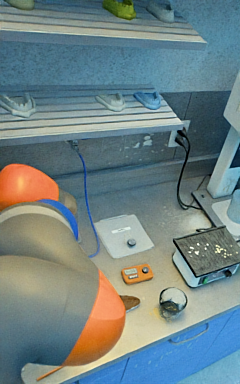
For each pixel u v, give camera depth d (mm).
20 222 612
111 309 541
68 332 490
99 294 535
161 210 1538
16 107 931
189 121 1453
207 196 1647
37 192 762
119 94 1093
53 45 989
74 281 511
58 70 1046
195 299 1355
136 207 1501
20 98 962
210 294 1390
